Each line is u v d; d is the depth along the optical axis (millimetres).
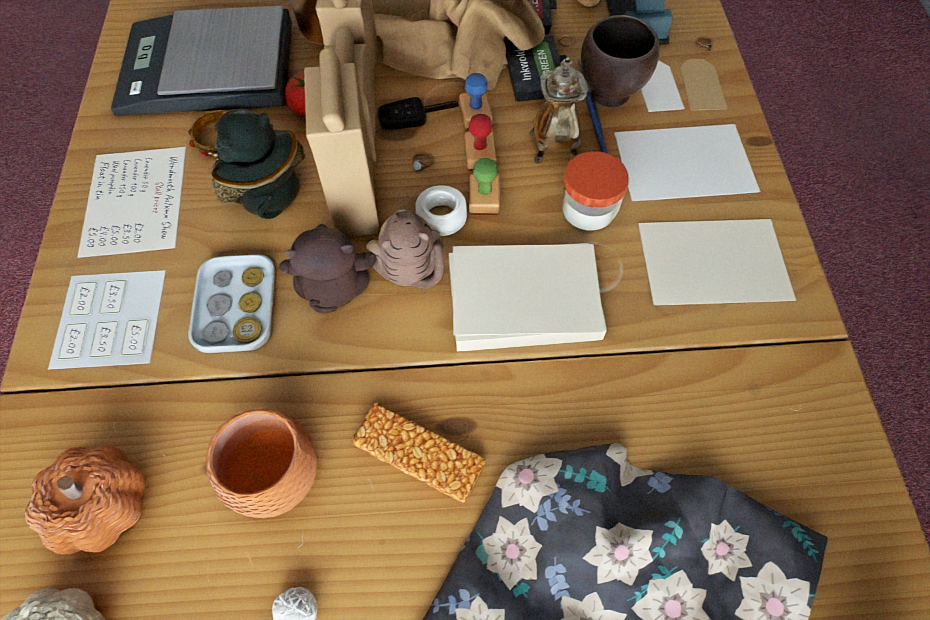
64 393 672
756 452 638
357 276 702
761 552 571
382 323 707
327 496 621
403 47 883
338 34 740
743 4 2085
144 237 762
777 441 643
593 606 570
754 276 730
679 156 812
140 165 813
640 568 566
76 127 845
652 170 802
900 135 1821
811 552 563
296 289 707
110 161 817
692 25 927
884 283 1598
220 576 589
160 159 817
